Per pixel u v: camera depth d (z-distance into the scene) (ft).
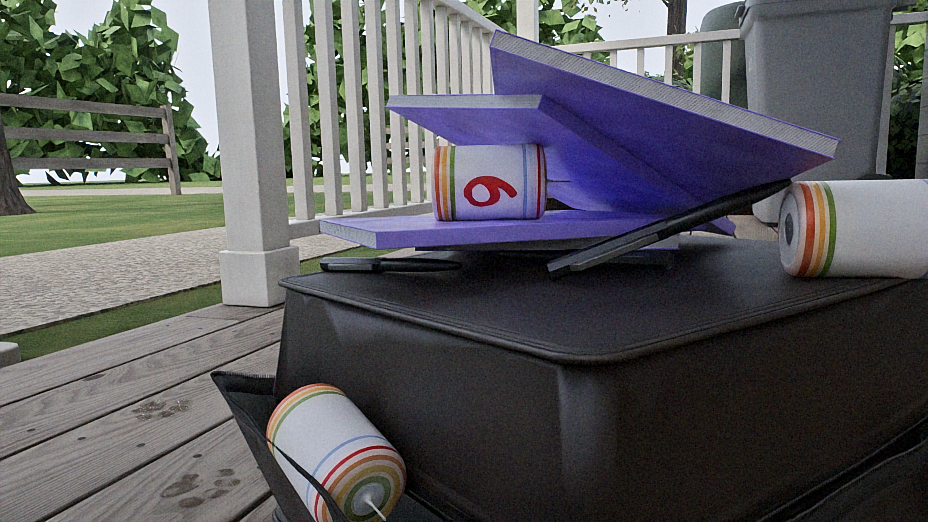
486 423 0.893
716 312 0.890
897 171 10.228
